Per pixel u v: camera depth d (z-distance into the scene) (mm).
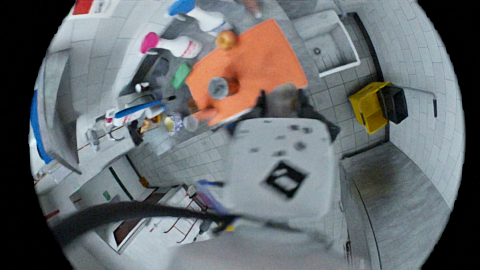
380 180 695
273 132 123
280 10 307
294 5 497
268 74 431
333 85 1069
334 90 1086
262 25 353
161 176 2843
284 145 110
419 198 269
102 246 560
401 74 458
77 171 230
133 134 1076
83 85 229
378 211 509
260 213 70
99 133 718
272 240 61
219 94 398
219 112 552
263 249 50
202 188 118
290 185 87
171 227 1703
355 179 904
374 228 433
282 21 327
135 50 358
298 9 551
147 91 635
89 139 565
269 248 50
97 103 421
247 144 121
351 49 667
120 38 230
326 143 105
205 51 451
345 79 996
